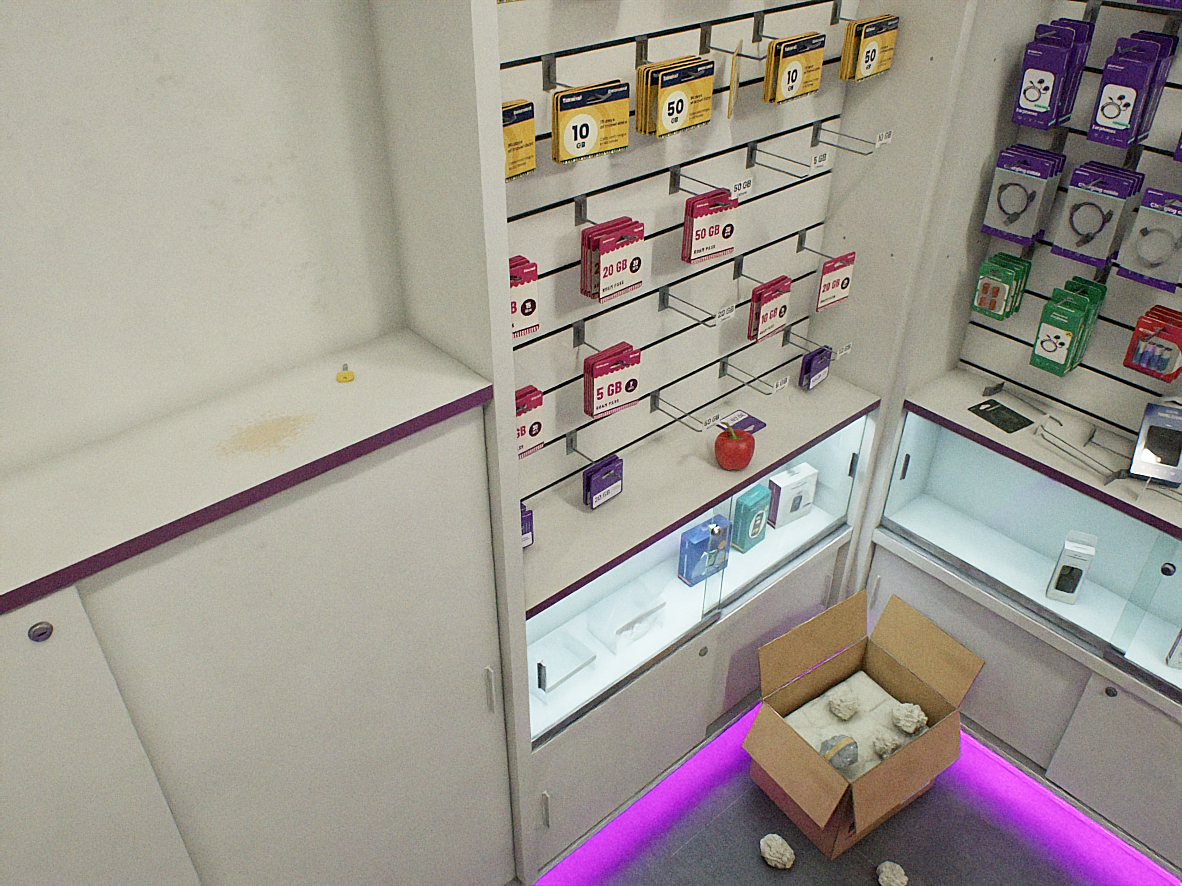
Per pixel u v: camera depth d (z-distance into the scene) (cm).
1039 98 173.5
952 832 225.4
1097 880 215.3
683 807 231.4
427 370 133.2
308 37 114.7
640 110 146.9
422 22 110.5
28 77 97.4
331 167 124.3
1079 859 219.5
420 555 139.8
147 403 121.8
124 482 112.3
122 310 114.4
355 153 125.7
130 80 103.9
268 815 142.9
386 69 120.4
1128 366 182.4
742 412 207.8
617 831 226.2
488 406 133.8
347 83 120.6
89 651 107.5
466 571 148.4
